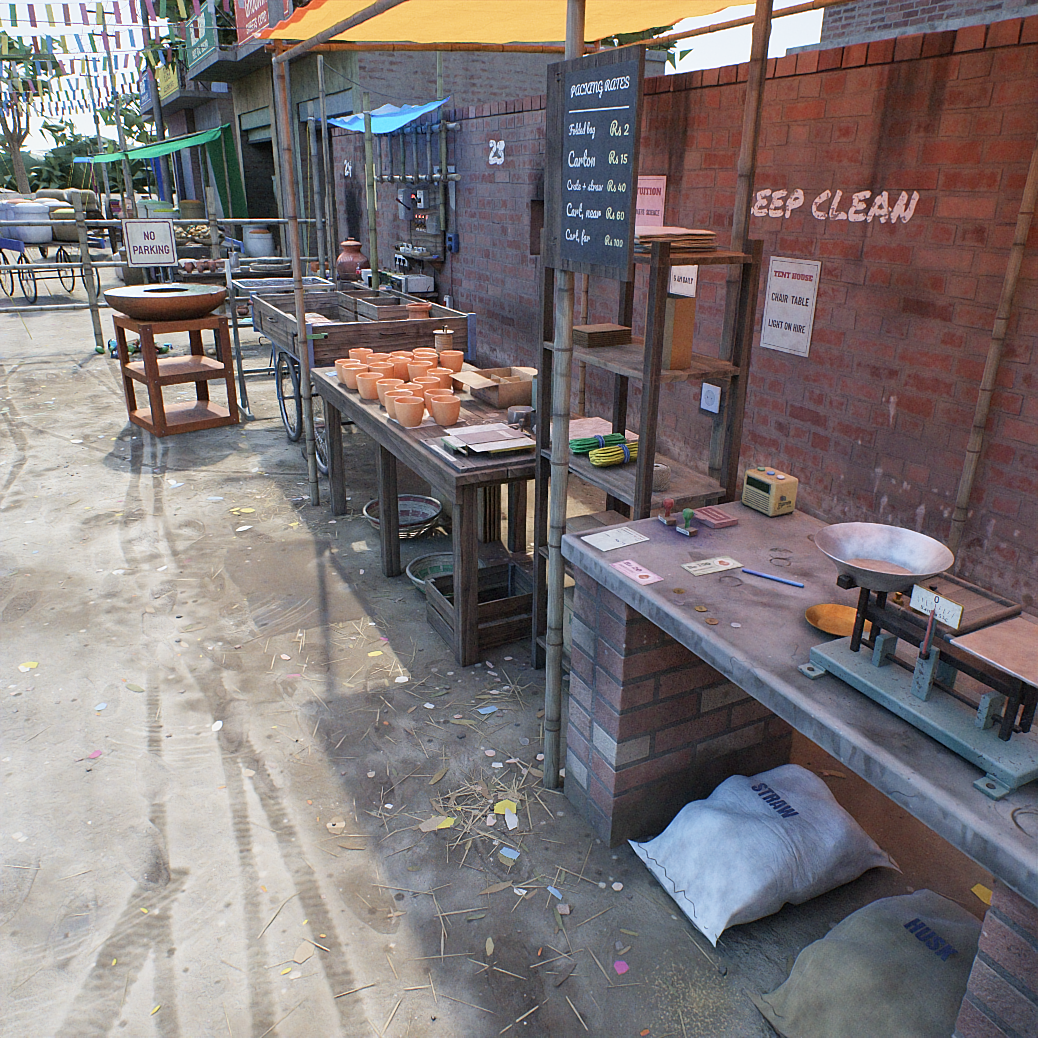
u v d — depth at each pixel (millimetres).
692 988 1913
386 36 3929
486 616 3235
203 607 3572
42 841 2306
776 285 3767
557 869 2239
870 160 3240
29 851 2269
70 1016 1828
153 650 3242
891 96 3114
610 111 1686
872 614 1532
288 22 3351
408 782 2553
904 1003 1653
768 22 2336
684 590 1908
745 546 2145
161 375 5801
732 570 2010
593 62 1711
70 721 2815
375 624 3456
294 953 1985
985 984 1282
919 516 3297
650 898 2152
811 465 3758
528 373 3804
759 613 1810
